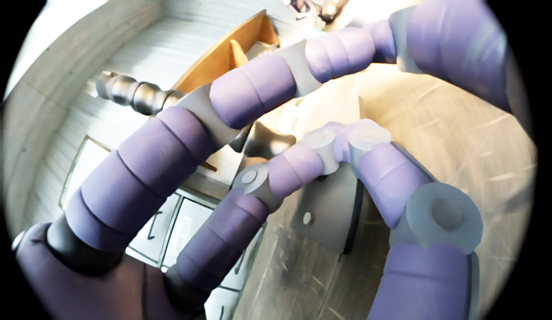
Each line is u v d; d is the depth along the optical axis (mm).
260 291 196
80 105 436
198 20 818
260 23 707
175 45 711
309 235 136
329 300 78
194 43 753
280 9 672
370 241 77
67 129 378
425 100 63
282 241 216
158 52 669
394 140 88
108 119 489
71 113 404
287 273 155
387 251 61
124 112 525
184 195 306
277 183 61
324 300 84
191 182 543
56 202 277
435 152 52
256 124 137
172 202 291
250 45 780
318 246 130
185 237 277
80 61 350
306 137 72
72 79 351
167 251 255
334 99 228
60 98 315
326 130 68
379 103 114
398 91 90
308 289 107
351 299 63
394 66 97
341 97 204
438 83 51
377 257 65
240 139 133
